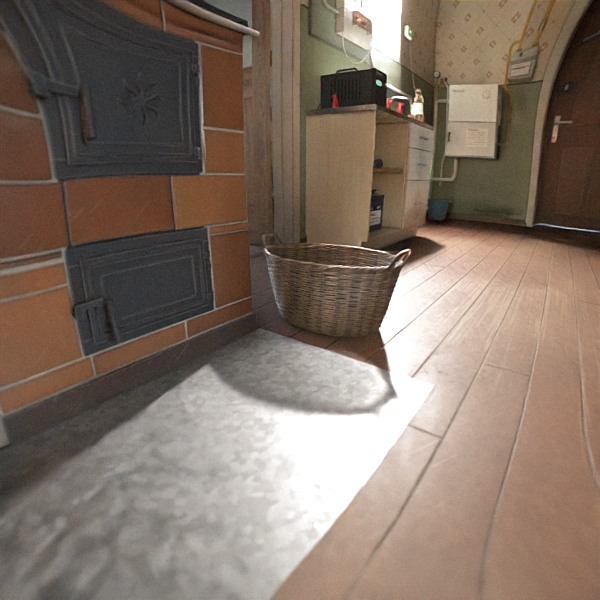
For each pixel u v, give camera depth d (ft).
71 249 1.931
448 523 1.439
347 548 1.350
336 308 3.067
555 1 9.492
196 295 2.689
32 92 1.607
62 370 1.996
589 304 4.095
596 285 4.893
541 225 11.641
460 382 2.525
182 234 2.518
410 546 1.345
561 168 10.929
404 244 7.635
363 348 3.014
